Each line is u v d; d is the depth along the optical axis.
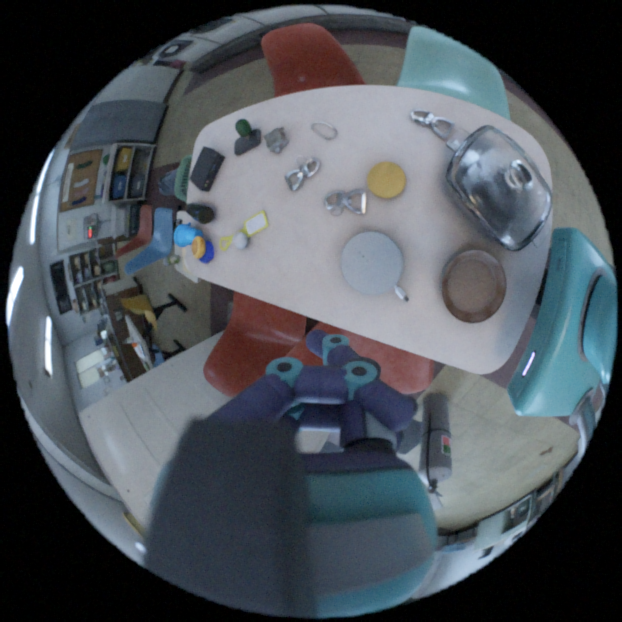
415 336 0.396
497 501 0.986
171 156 1.574
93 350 3.451
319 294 0.471
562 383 0.104
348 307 0.448
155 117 1.275
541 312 0.154
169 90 1.138
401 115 0.242
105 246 3.590
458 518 1.411
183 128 1.353
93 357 3.315
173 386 0.745
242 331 1.021
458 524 1.462
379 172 0.306
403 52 0.352
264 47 0.214
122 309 2.714
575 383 0.083
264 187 0.438
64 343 2.717
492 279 0.278
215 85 0.980
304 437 0.751
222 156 0.445
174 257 1.156
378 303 0.413
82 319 3.416
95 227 1.557
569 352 0.095
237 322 1.039
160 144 1.626
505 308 0.280
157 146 1.671
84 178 0.957
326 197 0.375
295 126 0.343
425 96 0.193
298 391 0.067
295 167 0.386
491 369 0.324
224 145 0.441
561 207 0.339
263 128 0.375
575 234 0.061
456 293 0.325
